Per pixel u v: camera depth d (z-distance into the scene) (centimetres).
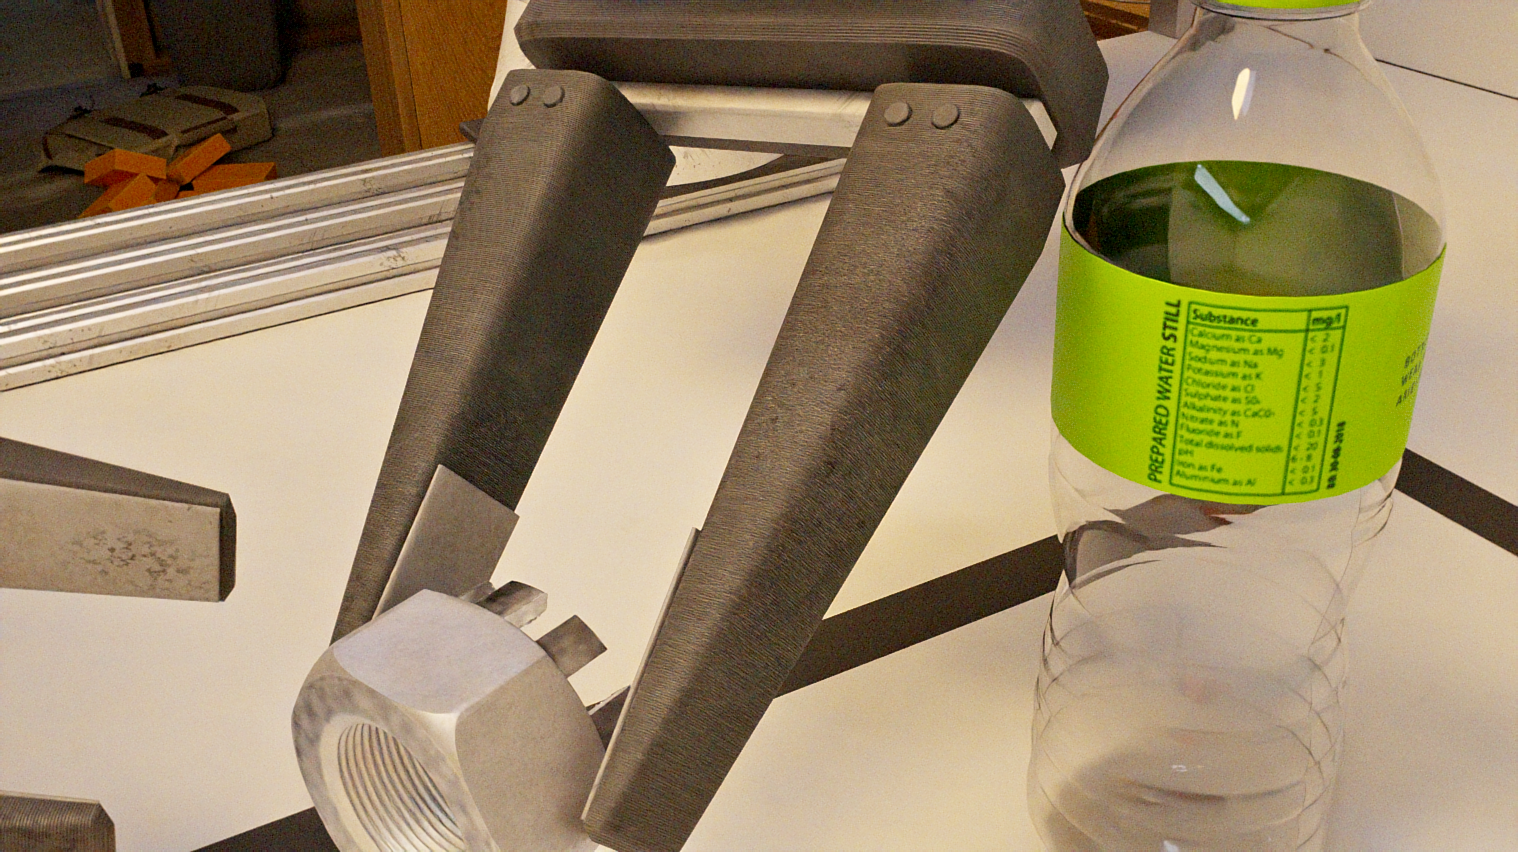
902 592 43.0
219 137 326.7
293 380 56.3
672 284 62.6
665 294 61.8
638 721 21.4
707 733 22.0
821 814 35.4
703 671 21.5
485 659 21.7
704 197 68.1
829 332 22.5
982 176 22.6
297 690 40.2
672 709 21.3
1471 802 35.0
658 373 55.6
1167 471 26.0
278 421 53.5
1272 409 24.8
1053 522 45.9
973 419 51.7
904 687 39.4
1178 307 24.5
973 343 23.8
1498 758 36.2
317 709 22.4
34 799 19.4
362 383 55.8
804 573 22.5
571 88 27.5
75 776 37.6
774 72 26.3
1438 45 82.6
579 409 53.4
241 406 54.6
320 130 359.8
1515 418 50.3
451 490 25.7
